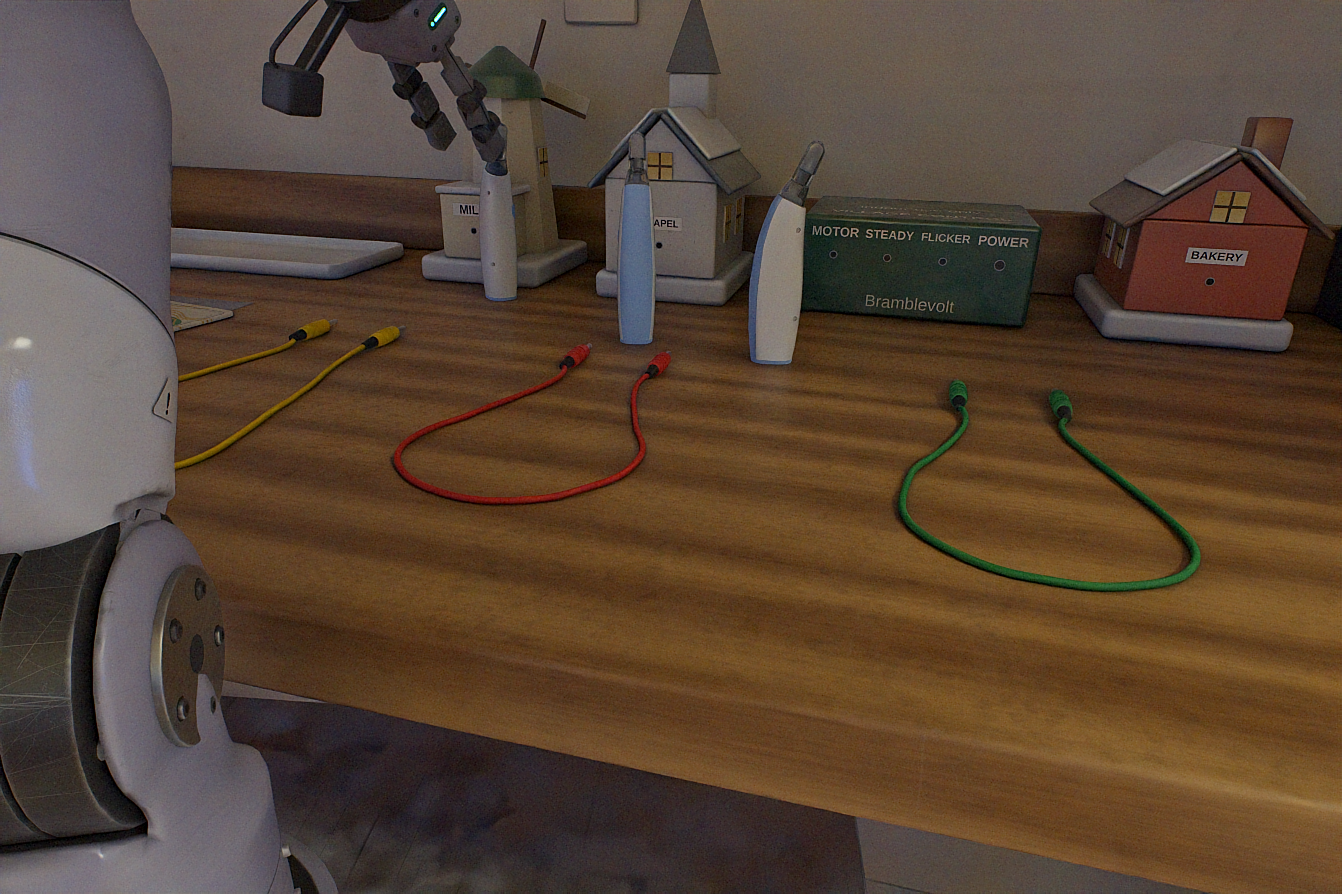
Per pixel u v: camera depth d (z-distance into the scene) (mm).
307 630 286
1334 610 297
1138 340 619
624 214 555
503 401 469
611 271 698
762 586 305
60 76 194
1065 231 727
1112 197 662
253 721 489
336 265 747
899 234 638
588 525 344
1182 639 280
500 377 514
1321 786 221
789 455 413
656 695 258
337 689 293
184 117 938
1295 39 661
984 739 236
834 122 769
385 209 885
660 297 695
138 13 907
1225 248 578
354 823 423
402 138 881
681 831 422
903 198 777
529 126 736
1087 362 566
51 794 174
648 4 773
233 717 491
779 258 521
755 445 424
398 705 288
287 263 753
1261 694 255
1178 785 224
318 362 534
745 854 410
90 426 188
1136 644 277
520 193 728
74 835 190
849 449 422
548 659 265
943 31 721
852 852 413
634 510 357
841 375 530
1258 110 684
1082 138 723
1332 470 409
